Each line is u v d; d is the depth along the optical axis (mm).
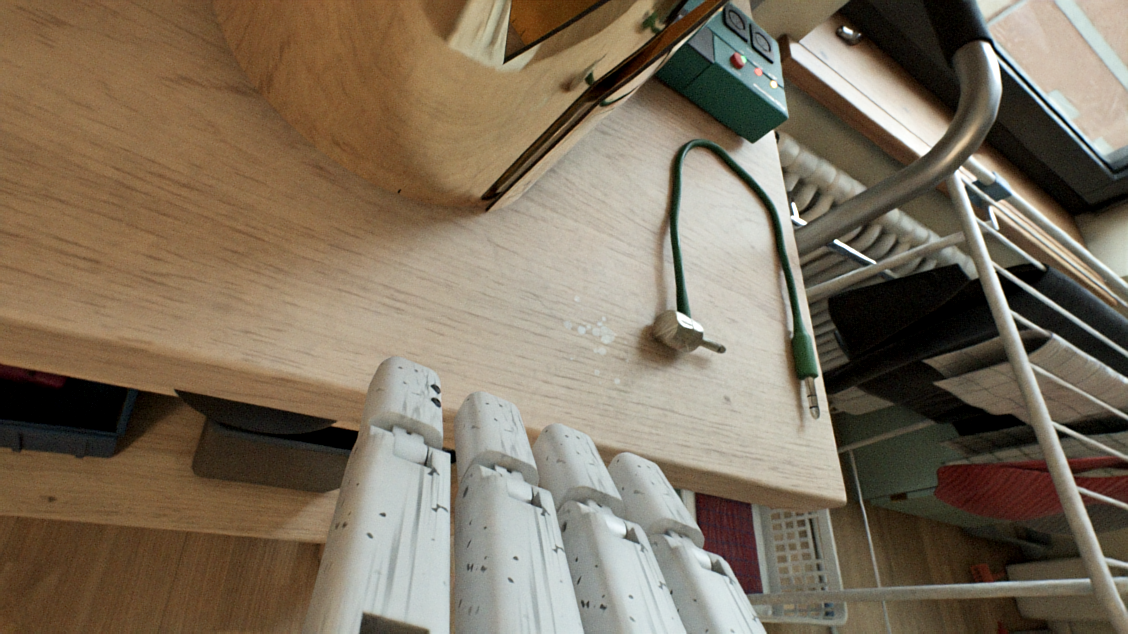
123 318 207
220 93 258
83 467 754
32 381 730
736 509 1621
